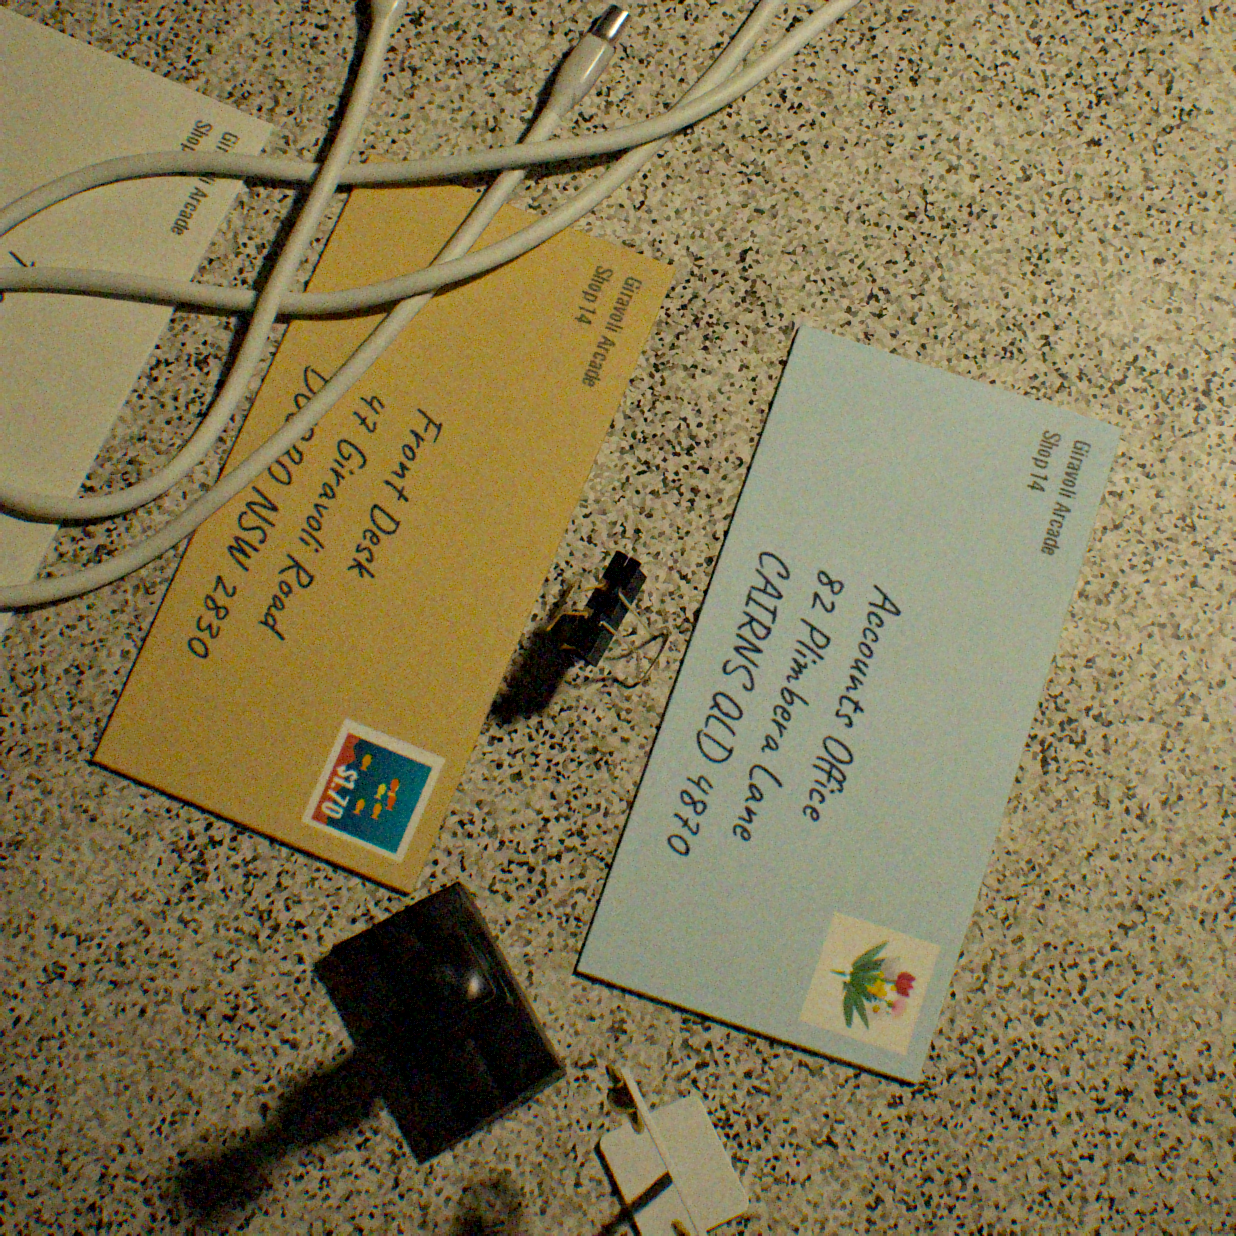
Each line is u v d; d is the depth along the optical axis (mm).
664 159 915
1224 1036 830
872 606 867
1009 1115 822
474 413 884
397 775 848
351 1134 817
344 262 899
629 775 852
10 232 900
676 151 916
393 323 885
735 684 859
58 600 866
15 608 862
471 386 887
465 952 717
